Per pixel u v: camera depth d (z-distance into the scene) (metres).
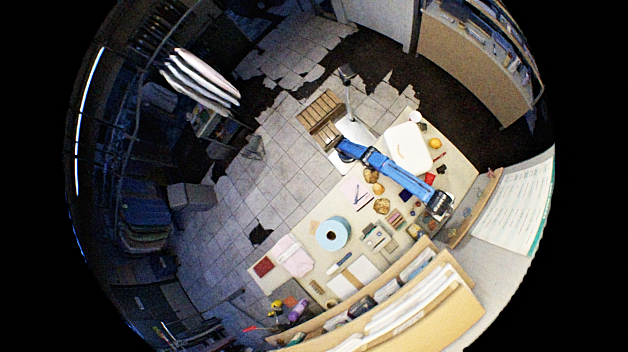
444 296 0.230
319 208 1.230
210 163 2.945
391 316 0.325
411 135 0.951
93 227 1.352
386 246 1.018
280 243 1.225
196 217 2.855
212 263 2.549
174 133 3.673
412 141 0.943
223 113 1.402
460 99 1.731
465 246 0.531
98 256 1.009
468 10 0.940
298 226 1.255
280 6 3.310
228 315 2.249
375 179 1.117
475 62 1.170
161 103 2.189
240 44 3.140
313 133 1.948
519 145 1.224
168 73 0.958
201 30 2.339
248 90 2.954
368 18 2.053
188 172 3.154
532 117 1.038
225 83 1.291
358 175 1.183
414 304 0.299
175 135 3.632
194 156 3.161
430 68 1.942
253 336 2.006
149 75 2.131
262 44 3.129
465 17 0.964
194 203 2.247
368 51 2.309
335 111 1.852
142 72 0.774
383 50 2.231
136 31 1.330
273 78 2.800
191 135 3.340
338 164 1.882
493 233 0.386
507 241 0.265
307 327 0.729
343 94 2.312
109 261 1.328
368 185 1.147
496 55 0.830
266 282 1.246
